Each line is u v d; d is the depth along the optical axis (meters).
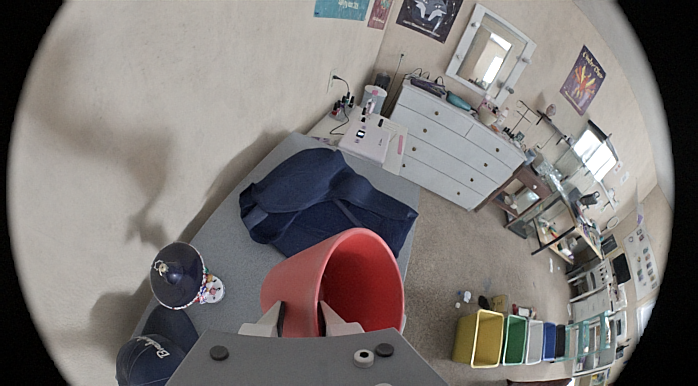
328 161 0.449
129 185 0.177
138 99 0.145
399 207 0.475
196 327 0.225
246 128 0.430
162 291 0.150
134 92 0.134
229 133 0.379
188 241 0.361
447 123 1.244
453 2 0.849
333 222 0.421
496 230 1.680
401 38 1.261
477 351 0.855
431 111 1.237
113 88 0.100
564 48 0.534
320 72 0.661
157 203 0.246
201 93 0.254
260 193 0.399
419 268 1.269
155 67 0.146
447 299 1.140
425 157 1.534
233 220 0.376
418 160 1.586
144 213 0.219
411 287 1.168
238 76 0.317
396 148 0.873
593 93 0.533
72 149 0.066
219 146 0.365
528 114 1.147
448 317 1.051
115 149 0.136
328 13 0.459
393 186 0.540
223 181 0.429
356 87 1.317
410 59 1.369
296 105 0.623
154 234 0.251
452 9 0.898
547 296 1.205
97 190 0.119
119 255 0.169
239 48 0.275
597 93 0.494
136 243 0.208
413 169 1.674
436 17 1.007
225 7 0.186
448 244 1.449
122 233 0.175
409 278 1.209
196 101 0.252
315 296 0.083
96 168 0.111
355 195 0.451
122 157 0.152
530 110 1.112
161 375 0.099
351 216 0.437
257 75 0.368
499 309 1.011
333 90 0.898
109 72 0.083
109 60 0.074
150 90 0.158
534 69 0.859
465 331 0.894
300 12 0.356
